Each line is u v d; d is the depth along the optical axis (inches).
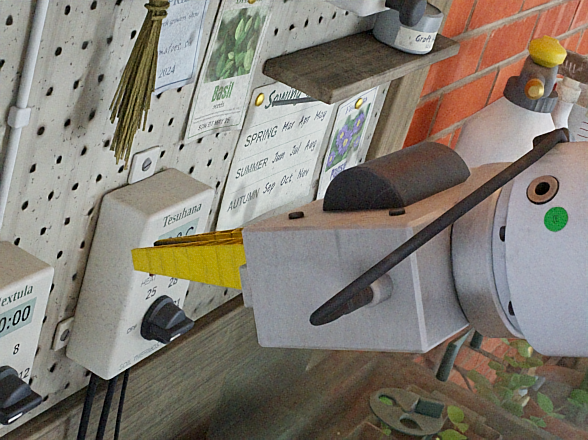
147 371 40.07
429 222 18.01
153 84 30.74
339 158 48.19
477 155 58.59
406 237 17.63
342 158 48.48
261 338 19.44
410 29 43.31
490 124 58.59
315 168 46.51
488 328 18.83
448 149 20.75
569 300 17.34
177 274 22.30
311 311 18.80
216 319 43.64
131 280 33.72
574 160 17.79
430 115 61.55
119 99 30.26
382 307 18.10
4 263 29.21
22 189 30.07
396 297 17.93
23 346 30.01
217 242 21.83
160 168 35.78
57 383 36.02
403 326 17.97
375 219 18.28
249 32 36.84
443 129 64.57
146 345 36.16
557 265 17.30
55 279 33.32
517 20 67.89
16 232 30.66
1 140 28.45
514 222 17.70
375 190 19.12
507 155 57.90
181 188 35.05
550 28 74.94
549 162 17.99
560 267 17.28
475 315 18.66
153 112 34.01
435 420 39.17
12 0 26.59
